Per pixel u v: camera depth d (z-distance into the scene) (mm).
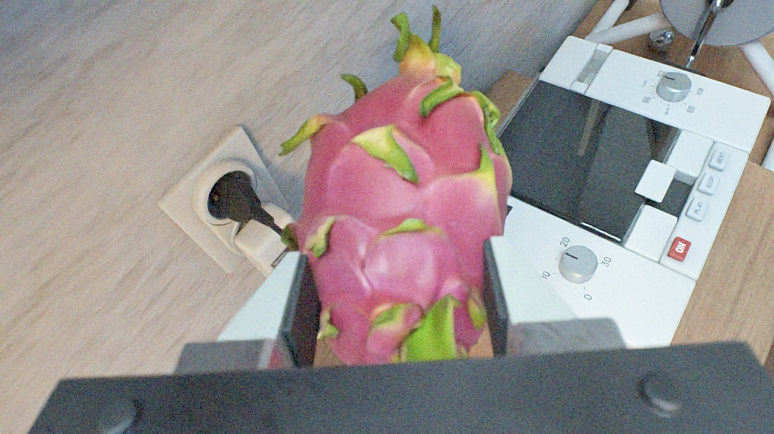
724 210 406
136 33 262
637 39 843
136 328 366
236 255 410
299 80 384
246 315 115
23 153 244
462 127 152
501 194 156
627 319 373
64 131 256
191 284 394
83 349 334
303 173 446
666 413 67
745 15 604
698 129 451
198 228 360
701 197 415
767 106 453
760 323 465
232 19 308
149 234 335
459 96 163
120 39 257
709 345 75
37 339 300
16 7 212
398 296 129
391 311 122
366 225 132
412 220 123
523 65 787
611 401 70
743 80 764
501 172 159
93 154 275
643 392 69
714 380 70
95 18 242
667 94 465
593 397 71
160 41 276
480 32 604
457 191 138
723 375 71
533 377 75
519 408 71
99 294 324
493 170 144
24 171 248
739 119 449
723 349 74
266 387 79
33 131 243
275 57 353
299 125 410
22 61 224
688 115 460
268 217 337
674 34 794
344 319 134
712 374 71
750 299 478
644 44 834
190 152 331
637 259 396
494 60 681
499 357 79
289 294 121
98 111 266
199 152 337
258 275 464
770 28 596
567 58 521
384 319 119
